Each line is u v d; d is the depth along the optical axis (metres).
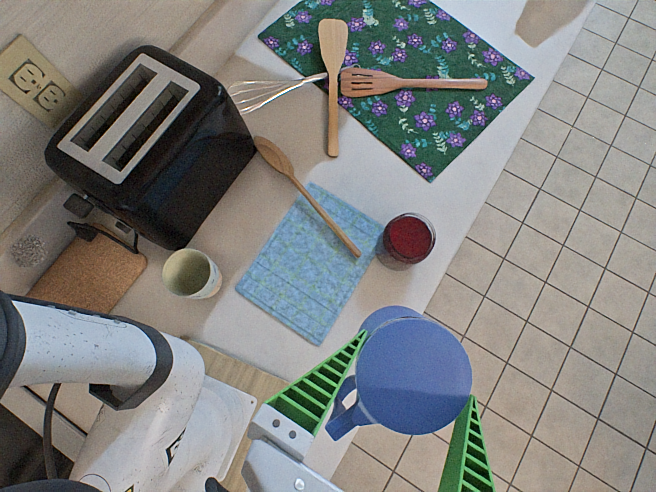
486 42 0.766
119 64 0.520
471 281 1.561
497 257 1.590
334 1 0.794
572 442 1.397
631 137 1.748
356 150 0.703
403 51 0.760
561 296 1.545
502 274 1.570
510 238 1.613
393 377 0.260
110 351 0.251
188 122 0.496
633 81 1.832
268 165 0.694
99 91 0.508
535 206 1.653
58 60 0.489
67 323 0.236
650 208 1.652
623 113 1.783
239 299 0.627
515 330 1.507
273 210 0.670
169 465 0.332
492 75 0.744
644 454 1.388
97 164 0.476
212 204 0.642
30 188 0.552
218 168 0.599
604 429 1.409
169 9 0.596
